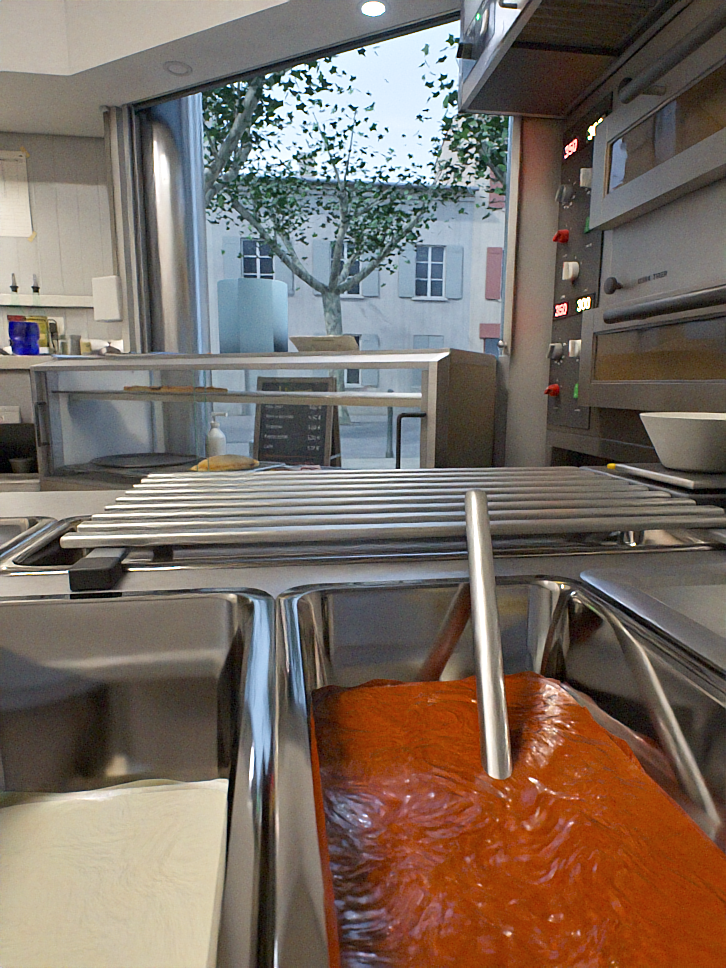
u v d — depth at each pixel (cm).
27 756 31.8
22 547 41.2
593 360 124.5
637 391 109.0
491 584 32.5
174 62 170.9
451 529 40.4
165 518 44.0
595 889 20.5
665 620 28.5
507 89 130.7
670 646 26.1
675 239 104.7
